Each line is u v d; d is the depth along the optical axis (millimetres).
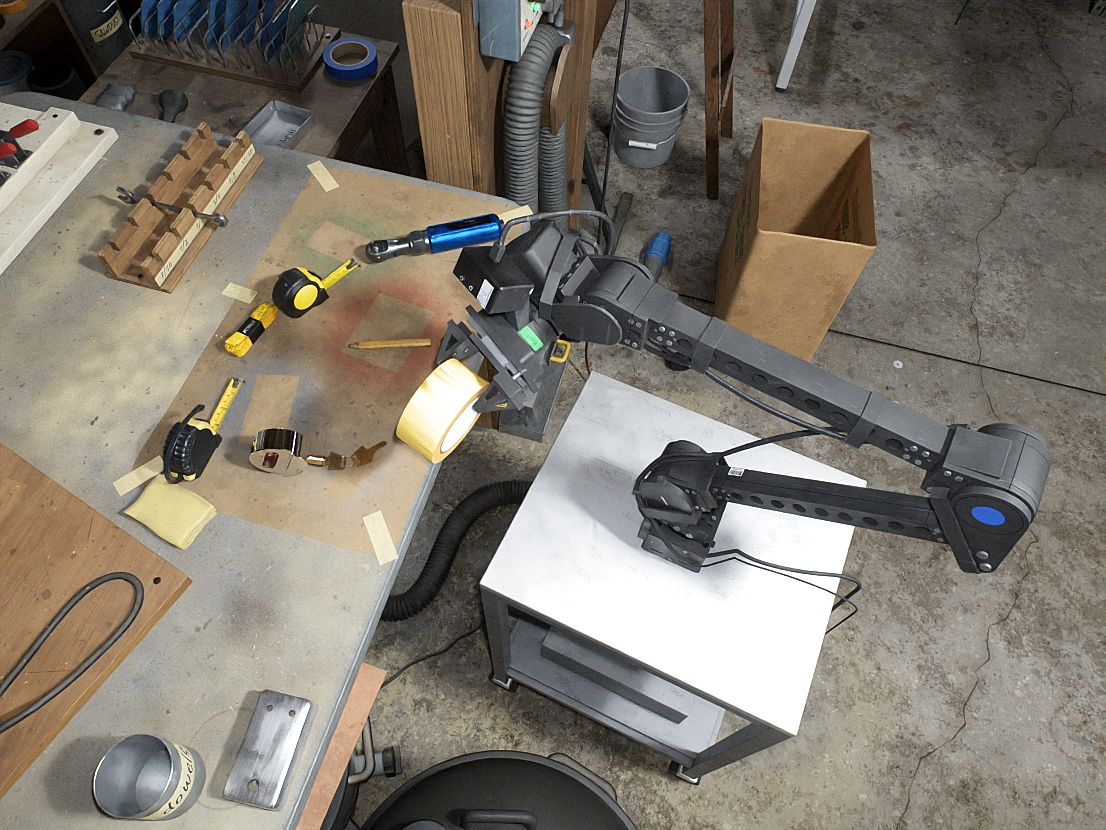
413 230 1226
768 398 2156
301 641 892
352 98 1562
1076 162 2691
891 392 2176
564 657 1478
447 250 1190
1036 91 2889
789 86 2870
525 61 1203
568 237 785
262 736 811
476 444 2059
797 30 2636
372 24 2070
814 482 865
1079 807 1641
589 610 1055
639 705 1519
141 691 859
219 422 1028
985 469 652
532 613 1079
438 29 1079
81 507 950
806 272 1874
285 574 932
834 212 2183
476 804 1090
